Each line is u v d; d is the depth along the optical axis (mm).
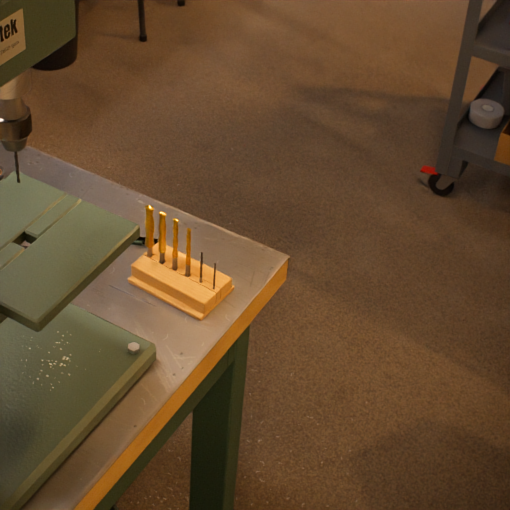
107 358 1079
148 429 1055
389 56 3369
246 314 1198
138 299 1192
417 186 2799
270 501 1962
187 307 1176
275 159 2878
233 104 3098
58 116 3017
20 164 1396
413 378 2233
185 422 2117
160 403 1067
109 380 1054
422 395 2193
